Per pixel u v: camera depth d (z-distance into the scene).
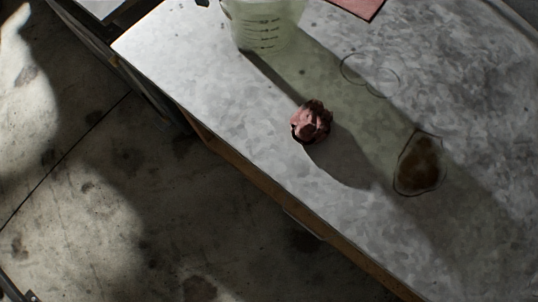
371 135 0.578
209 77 0.600
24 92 1.561
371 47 0.614
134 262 1.391
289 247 1.409
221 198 1.452
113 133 1.512
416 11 0.633
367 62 0.607
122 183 1.464
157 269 1.386
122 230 1.420
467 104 0.591
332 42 0.615
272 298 1.363
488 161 0.568
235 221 1.432
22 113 1.536
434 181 0.560
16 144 1.501
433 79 0.601
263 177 1.252
